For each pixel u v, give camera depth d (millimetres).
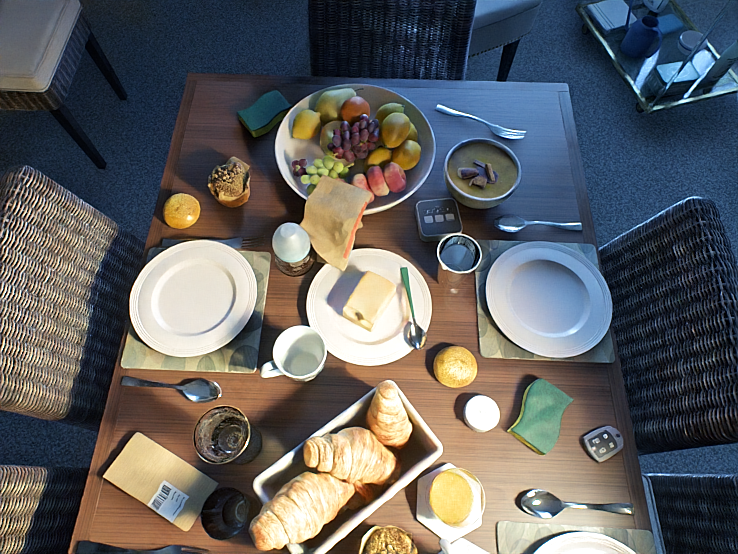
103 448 810
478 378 861
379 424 725
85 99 2119
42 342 863
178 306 903
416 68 1301
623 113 2102
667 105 1983
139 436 808
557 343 867
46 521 861
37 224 884
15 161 1980
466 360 839
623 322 960
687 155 2010
